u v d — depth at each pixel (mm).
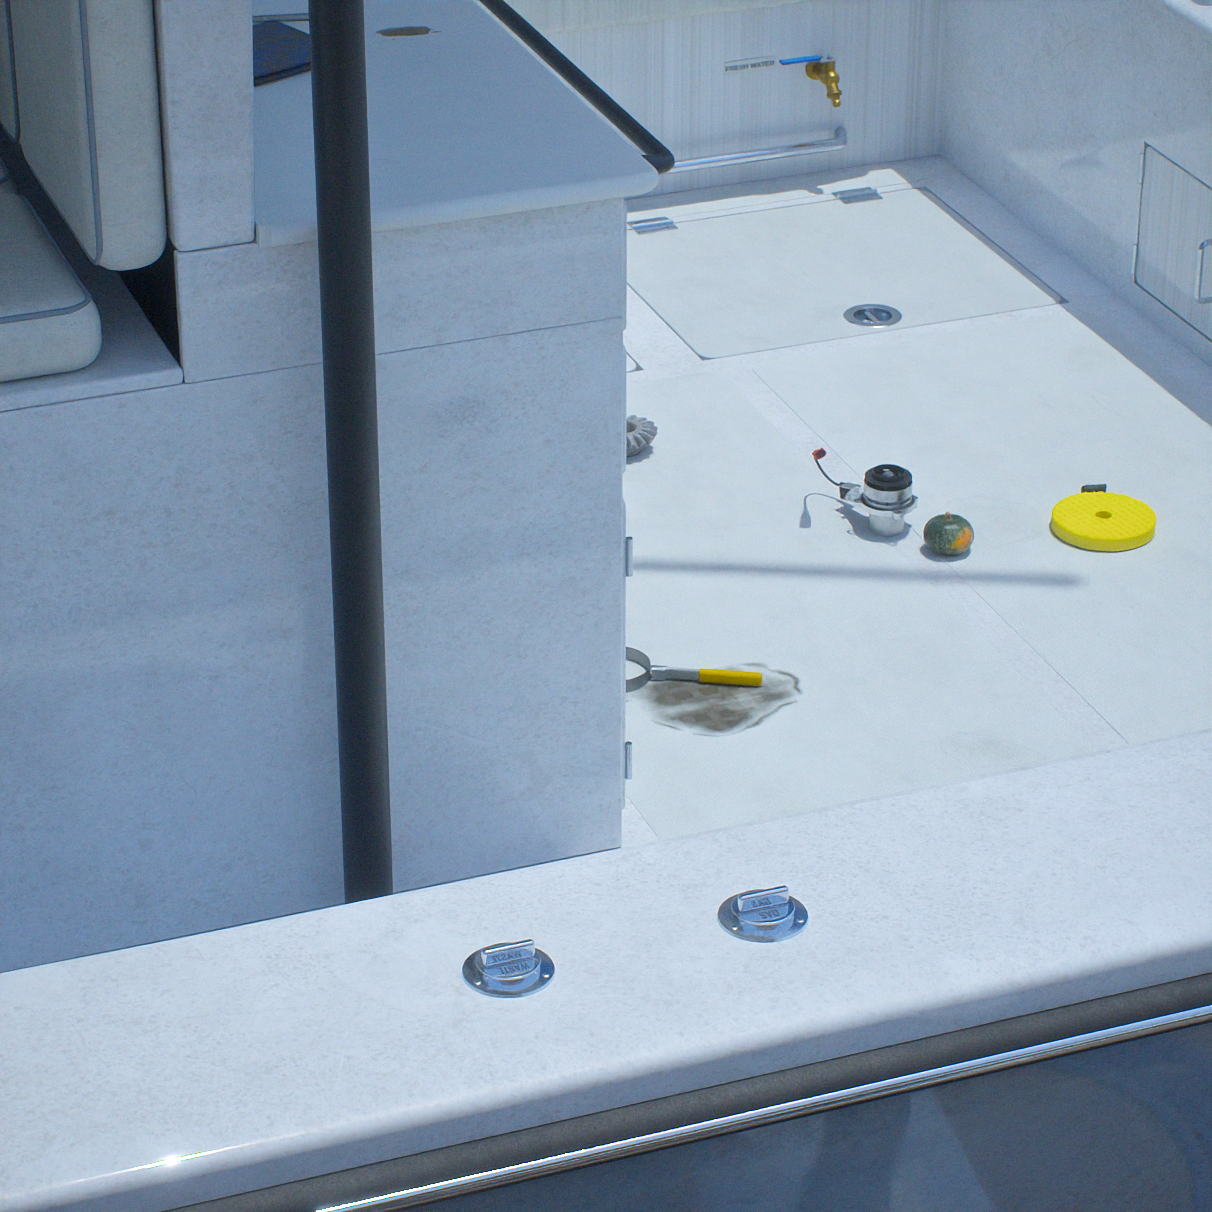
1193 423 5553
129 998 3209
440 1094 3094
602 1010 3194
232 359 3970
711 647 4920
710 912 3334
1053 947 3289
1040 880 3382
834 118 6455
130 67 3786
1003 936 3299
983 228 6257
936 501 5315
